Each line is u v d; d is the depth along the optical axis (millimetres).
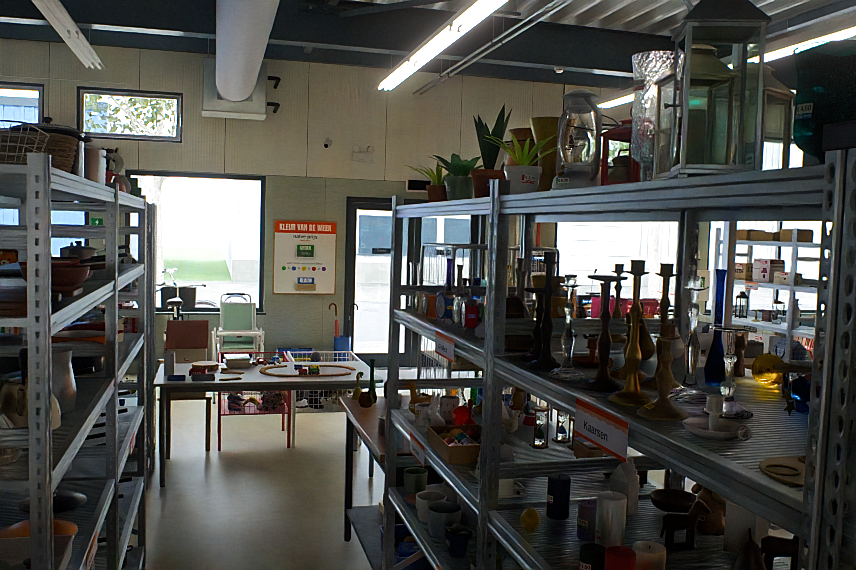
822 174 945
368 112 9963
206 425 6300
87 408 2379
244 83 7494
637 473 2310
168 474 5698
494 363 2066
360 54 9782
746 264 8206
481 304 2845
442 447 2572
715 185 1156
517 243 10608
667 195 1282
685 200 1226
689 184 1215
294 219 9818
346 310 10066
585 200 1568
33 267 1640
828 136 924
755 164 1247
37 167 1628
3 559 2151
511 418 3158
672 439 1260
